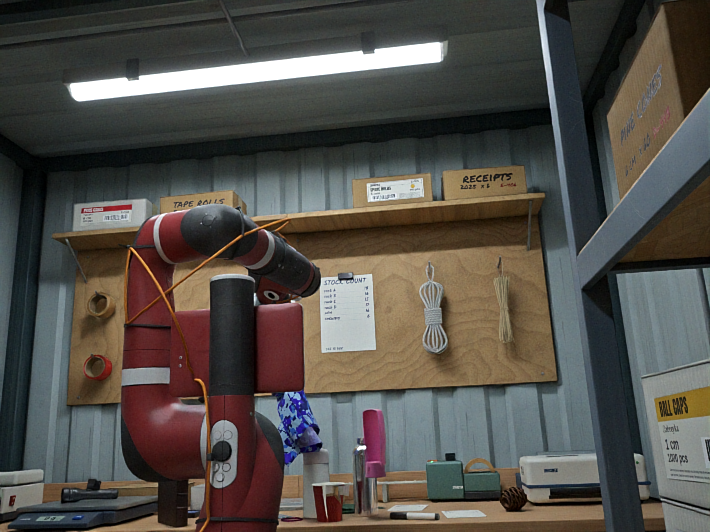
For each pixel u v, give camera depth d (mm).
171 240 1227
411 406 2365
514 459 2279
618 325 2290
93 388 2532
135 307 1225
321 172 2645
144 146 2743
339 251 2537
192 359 1175
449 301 2429
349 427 2392
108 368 2488
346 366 2420
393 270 2488
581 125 838
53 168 2786
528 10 1986
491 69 2283
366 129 2633
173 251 1237
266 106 2455
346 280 2502
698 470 536
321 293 2502
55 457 2514
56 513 1802
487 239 2469
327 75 2298
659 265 780
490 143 2578
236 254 1236
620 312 2300
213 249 1211
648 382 640
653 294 1987
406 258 2493
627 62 2029
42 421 2541
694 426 538
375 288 2480
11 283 2646
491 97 2498
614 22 2029
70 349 2618
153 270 1253
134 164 2772
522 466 1941
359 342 2435
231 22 1828
